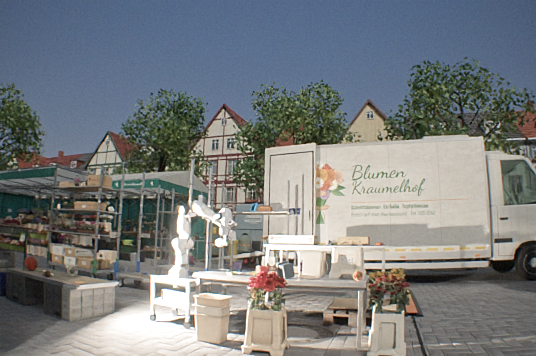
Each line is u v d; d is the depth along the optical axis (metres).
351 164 6.573
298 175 6.714
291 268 2.792
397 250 5.974
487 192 5.568
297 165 6.762
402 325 2.113
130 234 11.756
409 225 5.983
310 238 4.418
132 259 9.591
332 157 6.730
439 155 6.009
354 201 6.422
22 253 8.362
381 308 2.362
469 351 2.070
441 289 5.140
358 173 6.494
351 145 6.636
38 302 3.055
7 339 1.883
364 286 2.474
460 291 4.778
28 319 2.462
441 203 5.847
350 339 2.652
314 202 6.463
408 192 6.098
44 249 8.263
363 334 2.791
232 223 2.929
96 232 5.124
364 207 6.335
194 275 2.977
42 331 2.227
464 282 5.764
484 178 5.634
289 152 6.902
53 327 2.388
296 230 6.483
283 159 6.933
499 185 5.580
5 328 2.098
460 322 2.919
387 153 6.366
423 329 2.817
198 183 11.152
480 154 5.732
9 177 8.727
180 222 3.264
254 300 2.405
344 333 2.853
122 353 2.064
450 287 5.284
